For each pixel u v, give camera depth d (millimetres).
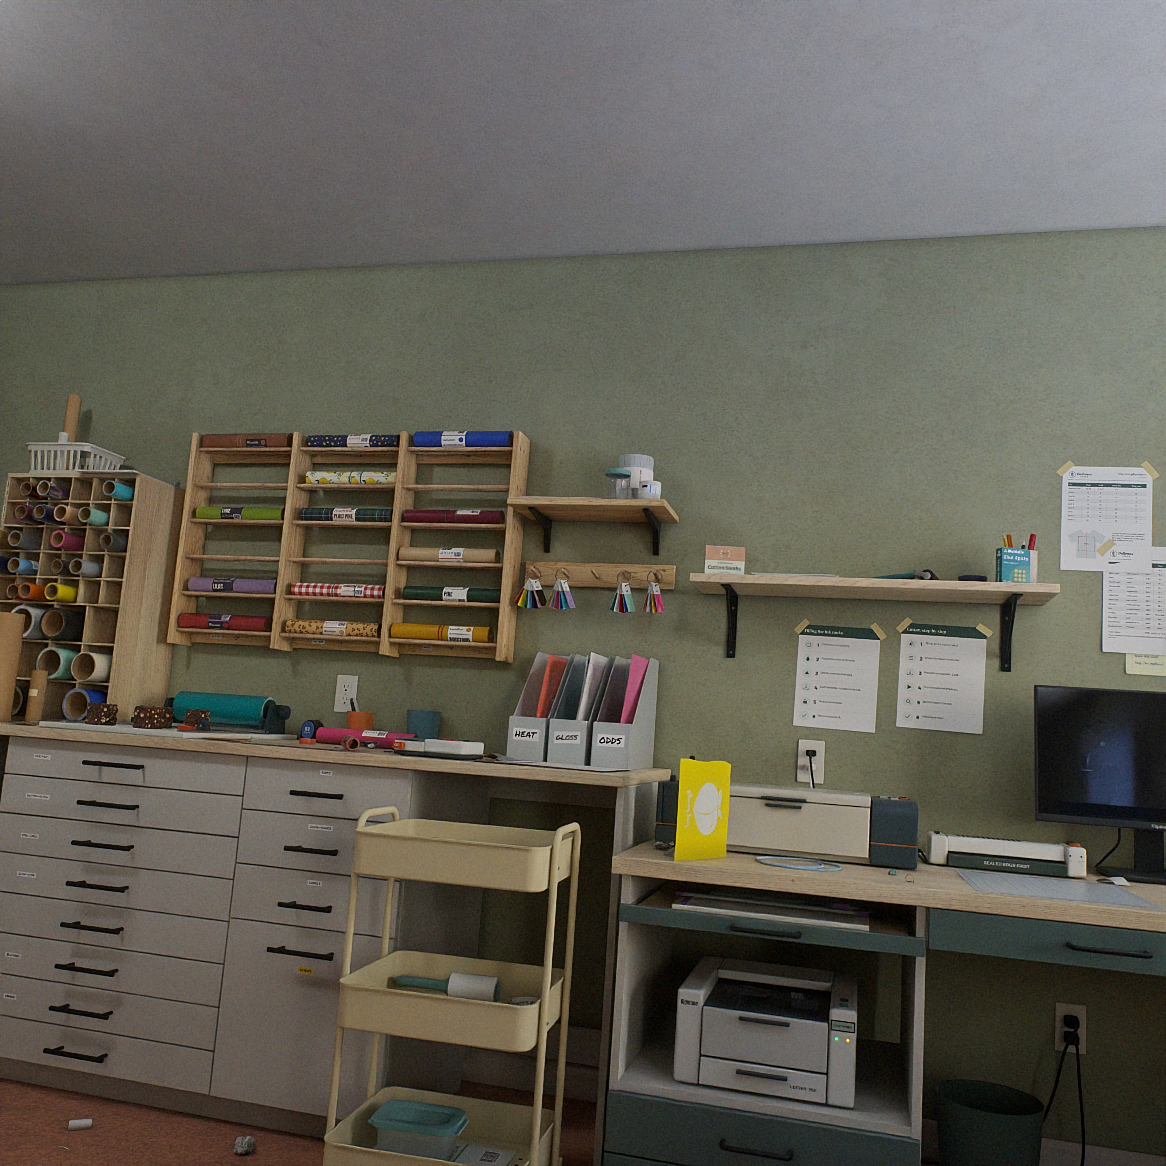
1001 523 2783
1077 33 2081
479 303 3277
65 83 2496
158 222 3190
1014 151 2500
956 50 2156
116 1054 2544
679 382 3071
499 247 3197
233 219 3136
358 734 2948
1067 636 2699
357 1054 2391
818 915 2106
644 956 2315
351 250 3290
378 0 2128
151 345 3571
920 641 2789
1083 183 2617
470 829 2346
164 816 2610
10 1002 2641
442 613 3150
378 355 3341
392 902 2425
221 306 3522
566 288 3209
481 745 2567
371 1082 2233
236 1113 2505
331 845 2485
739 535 2956
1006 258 2885
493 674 3079
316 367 3392
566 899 2924
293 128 2620
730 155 2603
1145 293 2779
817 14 2079
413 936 2510
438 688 3116
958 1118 2183
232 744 2568
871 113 2390
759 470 2970
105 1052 2553
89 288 3676
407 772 2465
